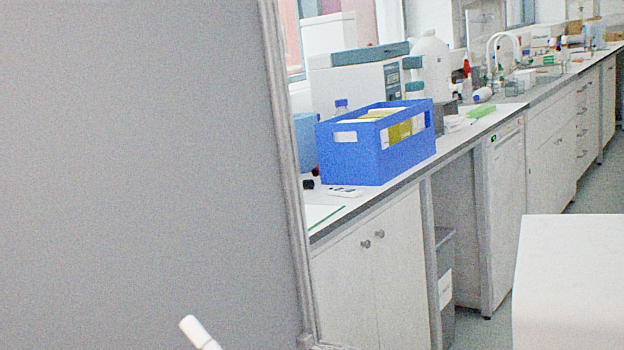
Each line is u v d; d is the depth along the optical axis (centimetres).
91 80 81.7
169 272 95.0
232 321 107.7
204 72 98.7
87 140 81.8
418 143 196.0
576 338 94.3
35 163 75.9
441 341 220.2
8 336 74.4
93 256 83.6
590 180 449.7
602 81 468.9
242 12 105.2
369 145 174.0
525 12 676.7
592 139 458.8
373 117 196.2
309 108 254.8
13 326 74.8
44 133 76.7
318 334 125.5
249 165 109.0
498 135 260.2
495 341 249.3
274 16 108.6
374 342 181.5
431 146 204.8
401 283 194.8
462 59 388.7
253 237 111.1
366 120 184.9
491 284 266.1
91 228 83.1
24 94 74.3
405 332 199.3
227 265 105.8
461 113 289.2
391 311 189.9
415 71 241.5
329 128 181.7
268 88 112.1
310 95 254.9
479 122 256.3
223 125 103.0
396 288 192.0
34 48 75.0
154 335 93.3
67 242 80.2
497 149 259.8
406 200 194.6
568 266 107.4
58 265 79.3
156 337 93.6
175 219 95.4
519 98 308.9
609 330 91.6
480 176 249.6
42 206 77.0
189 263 98.4
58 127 78.2
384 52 218.8
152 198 91.4
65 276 80.3
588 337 93.4
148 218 91.0
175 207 95.3
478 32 407.4
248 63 107.2
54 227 78.6
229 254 106.1
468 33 392.3
